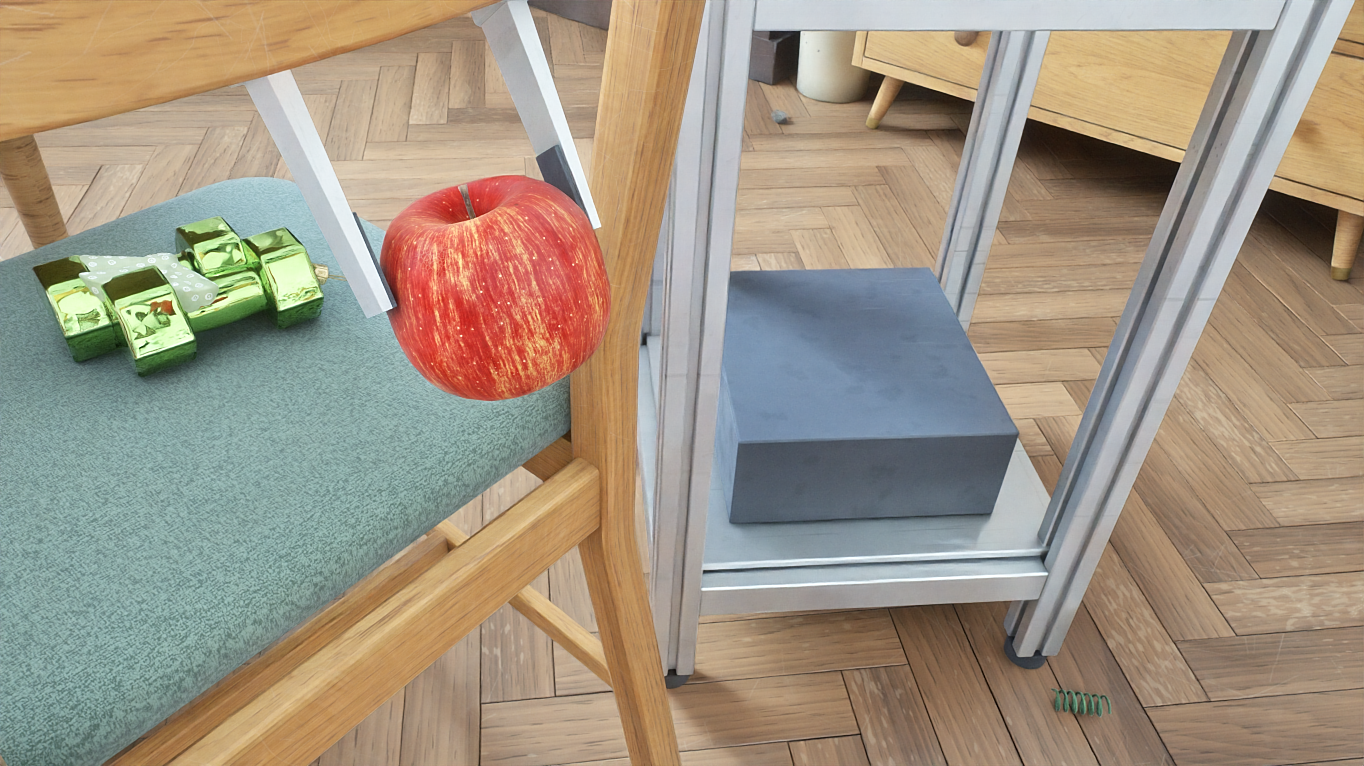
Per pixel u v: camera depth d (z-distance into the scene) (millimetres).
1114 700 977
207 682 460
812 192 1735
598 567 653
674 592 887
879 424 887
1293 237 1679
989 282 1538
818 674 984
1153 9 596
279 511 495
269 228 691
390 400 560
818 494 911
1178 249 709
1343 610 1075
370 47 2140
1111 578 1095
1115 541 1137
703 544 842
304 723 482
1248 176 674
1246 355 1419
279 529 488
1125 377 780
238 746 454
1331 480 1229
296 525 491
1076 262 1592
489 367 332
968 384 936
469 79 2037
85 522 481
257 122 1848
